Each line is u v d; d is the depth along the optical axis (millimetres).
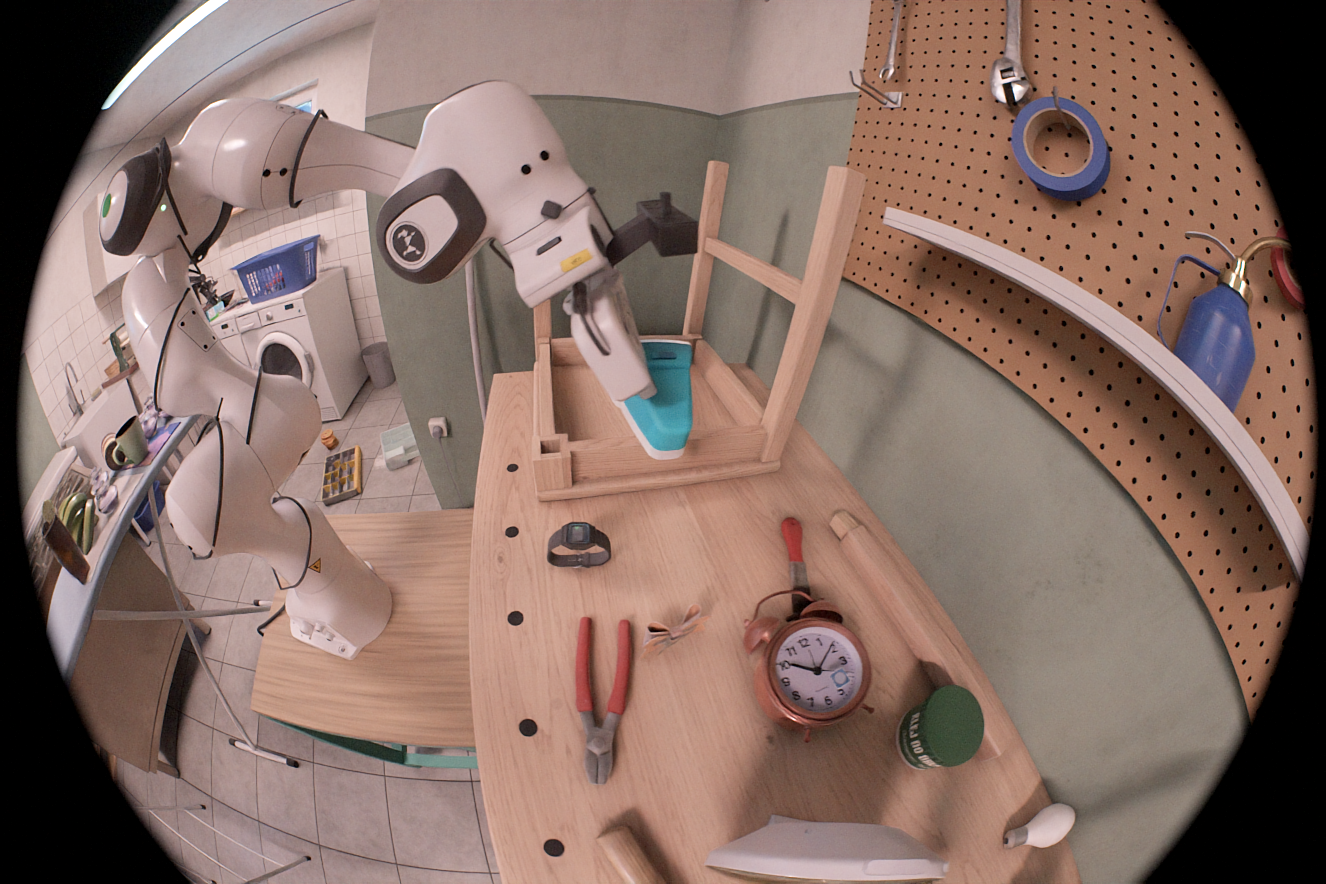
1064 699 184
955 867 114
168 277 108
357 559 431
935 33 205
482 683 284
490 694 277
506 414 625
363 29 741
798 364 467
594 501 498
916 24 220
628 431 594
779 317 754
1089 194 136
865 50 324
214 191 106
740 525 495
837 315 587
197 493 149
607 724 268
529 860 156
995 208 258
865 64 339
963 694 243
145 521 581
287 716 245
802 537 473
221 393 195
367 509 1334
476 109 168
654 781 236
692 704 301
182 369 141
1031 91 137
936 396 417
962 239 247
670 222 245
